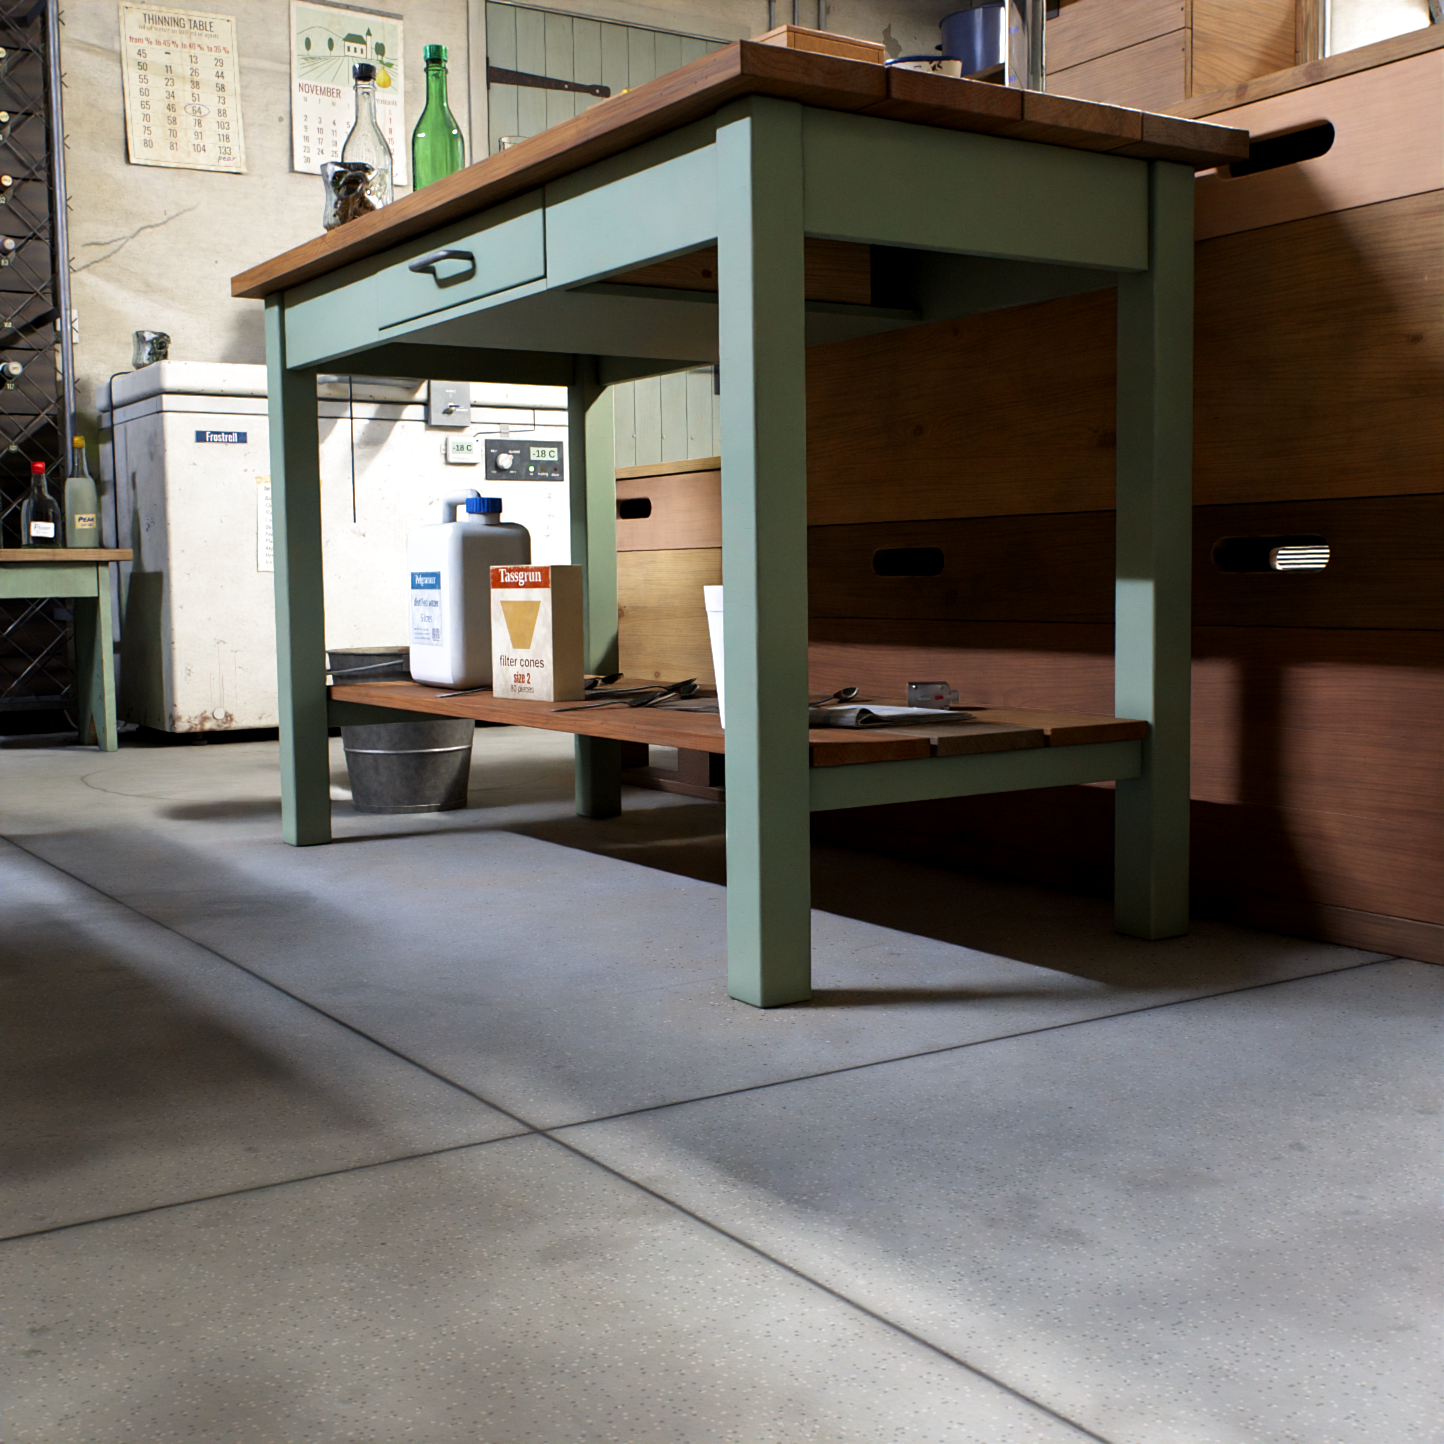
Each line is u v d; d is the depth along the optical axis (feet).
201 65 15.160
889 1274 3.134
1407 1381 2.696
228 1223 3.429
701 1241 3.302
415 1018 5.008
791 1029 4.829
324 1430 2.589
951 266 6.660
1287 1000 5.074
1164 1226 3.345
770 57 4.723
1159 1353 2.804
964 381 7.156
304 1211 3.488
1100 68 7.059
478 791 10.315
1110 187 5.624
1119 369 5.867
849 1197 3.524
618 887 7.069
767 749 5.002
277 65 15.527
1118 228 5.653
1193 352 6.154
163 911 6.691
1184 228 5.766
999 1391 2.682
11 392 14.353
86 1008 5.180
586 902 6.753
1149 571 5.807
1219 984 5.280
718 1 17.900
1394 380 5.491
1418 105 5.364
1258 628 5.985
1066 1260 3.187
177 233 15.153
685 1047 4.660
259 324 15.576
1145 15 6.848
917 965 5.592
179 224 15.157
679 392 17.933
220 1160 3.803
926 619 7.545
